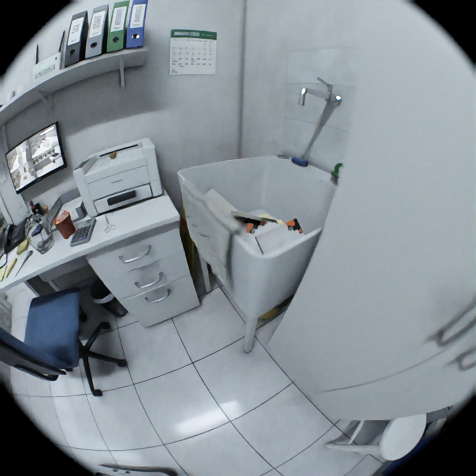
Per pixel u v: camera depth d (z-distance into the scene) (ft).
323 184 2.152
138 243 2.002
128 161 1.884
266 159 2.881
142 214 2.060
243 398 2.121
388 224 0.688
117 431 1.061
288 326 1.878
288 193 2.753
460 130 0.213
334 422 1.518
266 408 1.955
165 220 2.000
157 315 2.953
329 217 1.017
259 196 3.246
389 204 0.656
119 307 2.962
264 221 2.403
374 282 0.831
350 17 0.759
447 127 0.266
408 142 0.466
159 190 2.361
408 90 0.342
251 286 1.312
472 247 0.282
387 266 0.738
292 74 2.094
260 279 1.208
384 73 0.387
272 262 1.096
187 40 1.954
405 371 0.594
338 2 0.647
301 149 2.676
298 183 2.516
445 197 0.386
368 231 0.805
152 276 2.407
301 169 2.387
